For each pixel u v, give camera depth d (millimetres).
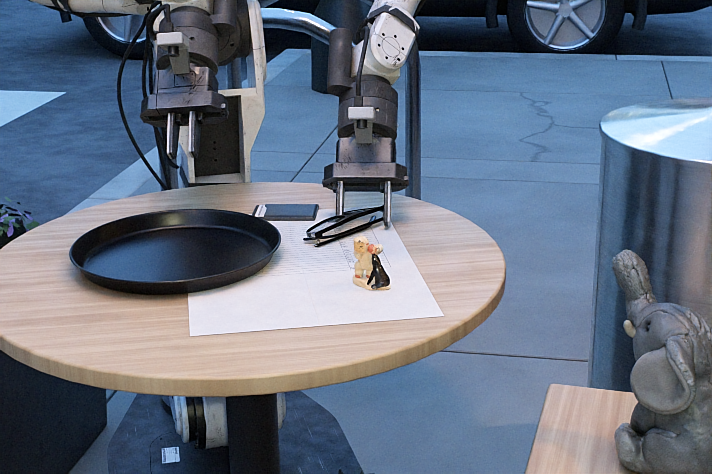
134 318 1346
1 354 2056
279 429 2235
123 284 1405
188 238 1601
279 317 1340
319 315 1344
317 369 1216
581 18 6858
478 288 1415
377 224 1645
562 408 1698
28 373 2173
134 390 1216
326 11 5675
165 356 1248
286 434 2216
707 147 1855
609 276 2030
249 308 1367
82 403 2445
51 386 2281
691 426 1457
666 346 1455
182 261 1517
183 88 1584
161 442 2196
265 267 1493
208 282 1408
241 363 1229
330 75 1657
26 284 1453
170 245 1576
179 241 1590
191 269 1488
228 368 1218
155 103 1578
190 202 1759
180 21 1604
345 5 5647
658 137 1918
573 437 1617
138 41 7318
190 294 1411
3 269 1504
